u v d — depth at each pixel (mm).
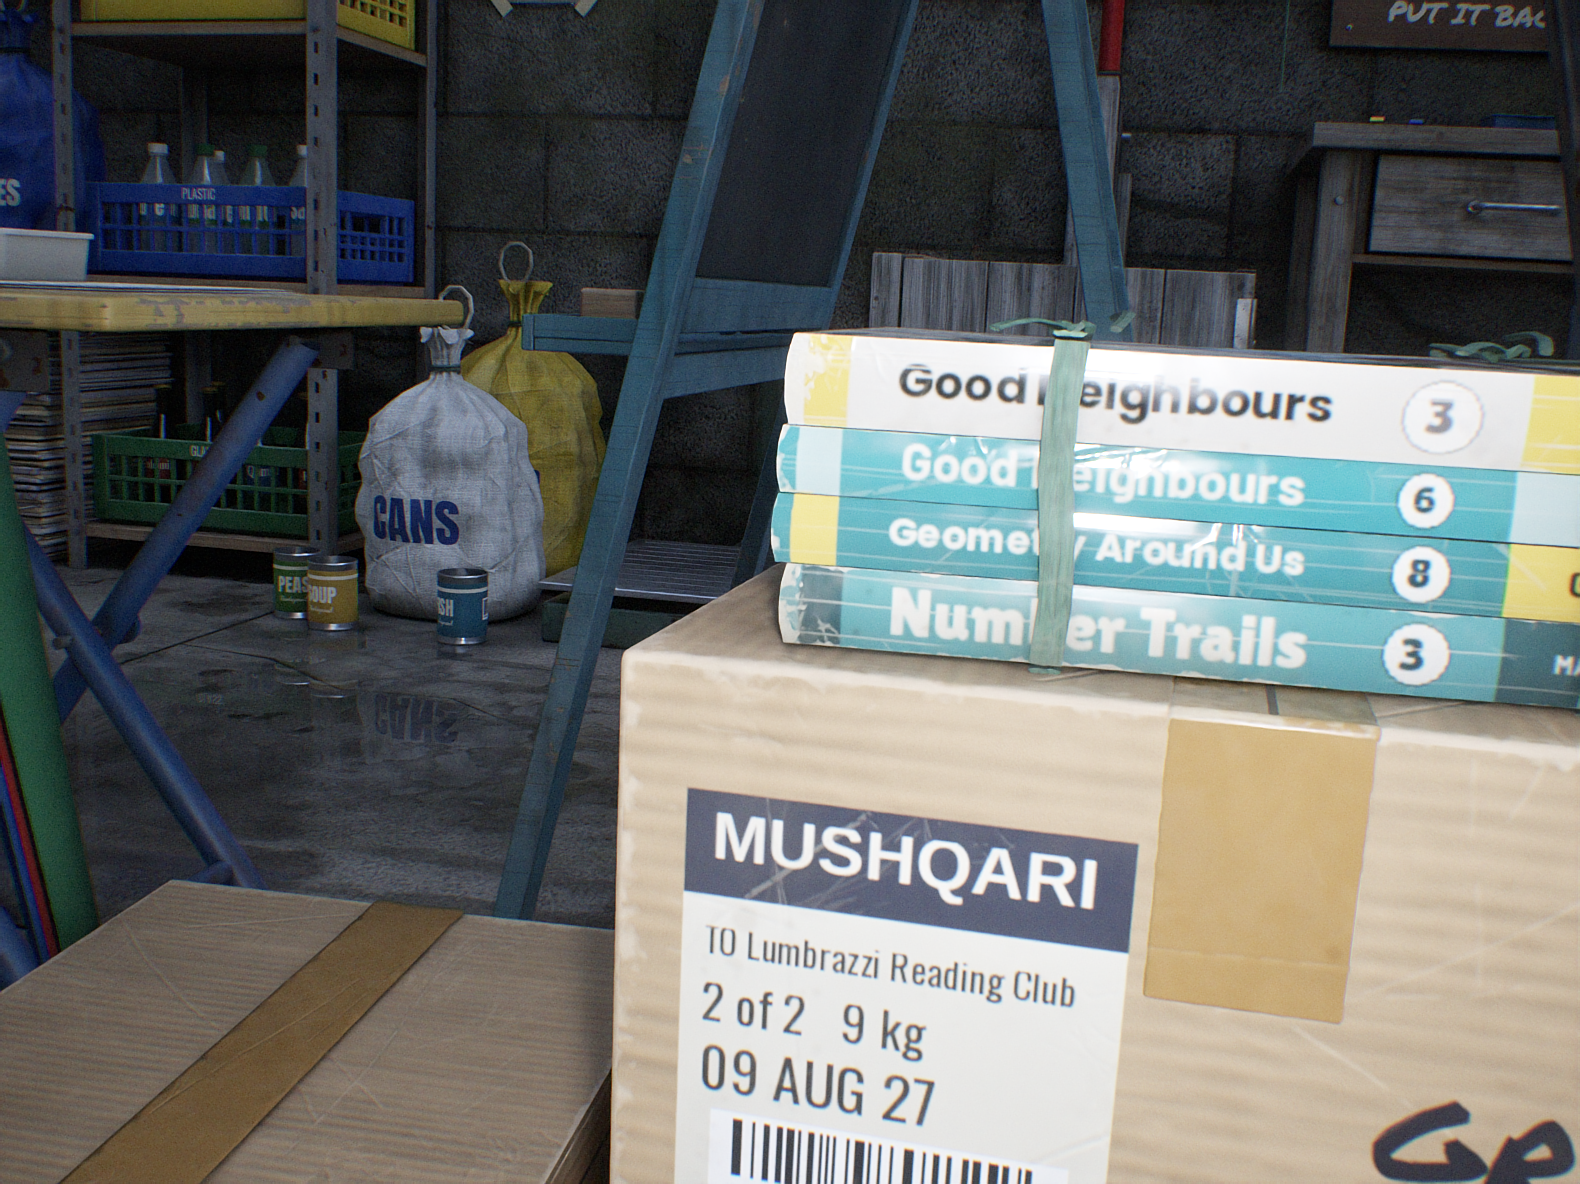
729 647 378
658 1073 387
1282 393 347
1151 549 360
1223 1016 349
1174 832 344
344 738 1832
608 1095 656
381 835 1519
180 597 2573
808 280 1447
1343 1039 343
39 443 2757
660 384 1083
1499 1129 337
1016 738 350
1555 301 2522
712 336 1327
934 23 2669
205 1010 689
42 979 709
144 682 2035
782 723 363
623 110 2818
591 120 2834
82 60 3045
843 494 371
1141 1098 357
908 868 361
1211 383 350
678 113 2796
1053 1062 360
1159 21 2586
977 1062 364
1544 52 2447
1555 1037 331
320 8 2489
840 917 367
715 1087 383
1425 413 343
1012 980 359
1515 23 2448
